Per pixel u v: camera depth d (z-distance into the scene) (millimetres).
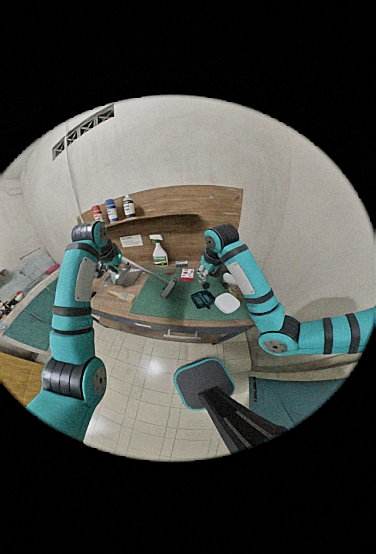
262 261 702
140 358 778
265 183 269
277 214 390
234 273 185
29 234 539
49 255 1005
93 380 58
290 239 386
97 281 668
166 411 292
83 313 110
